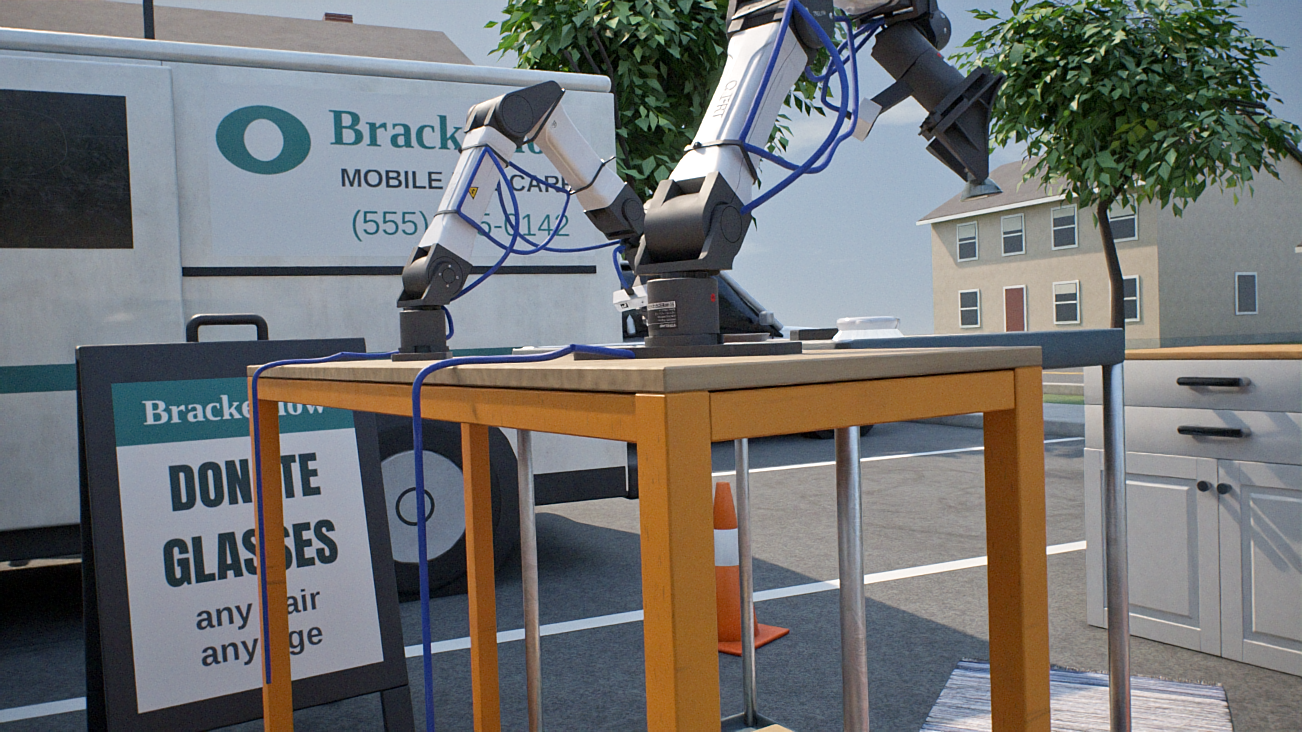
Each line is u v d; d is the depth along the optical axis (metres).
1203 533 2.614
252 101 3.252
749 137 0.933
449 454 3.508
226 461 2.035
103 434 1.928
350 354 1.343
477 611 1.664
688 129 10.886
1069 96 25.969
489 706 1.677
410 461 3.455
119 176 3.043
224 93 3.218
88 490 2.070
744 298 8.120
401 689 2.115
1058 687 2.405
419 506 0.851
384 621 2.129
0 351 2.925
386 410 1.007
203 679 1.920
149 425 1.975
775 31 0.962
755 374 0.639
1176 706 2.262
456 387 0.862
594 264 3.742
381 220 3.423
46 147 2.964
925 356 0.728
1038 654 0.804
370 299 3.412
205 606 1.952
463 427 1.674
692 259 0.893
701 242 0.868
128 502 1.923
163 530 1.944
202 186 3.195
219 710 1.922
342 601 2.092
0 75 2.916
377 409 1.029
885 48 1.200
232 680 1.946
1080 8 24.751
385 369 0.999
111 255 3.038
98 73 3.018
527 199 3.633
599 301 3.752
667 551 0.606
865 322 1.165
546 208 3.663
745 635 1.914
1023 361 0.791
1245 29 26.032
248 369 1.485
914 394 0.724
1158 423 2.706
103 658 1.843
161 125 3.090
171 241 3.105
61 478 2.991
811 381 0.667
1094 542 2.883
